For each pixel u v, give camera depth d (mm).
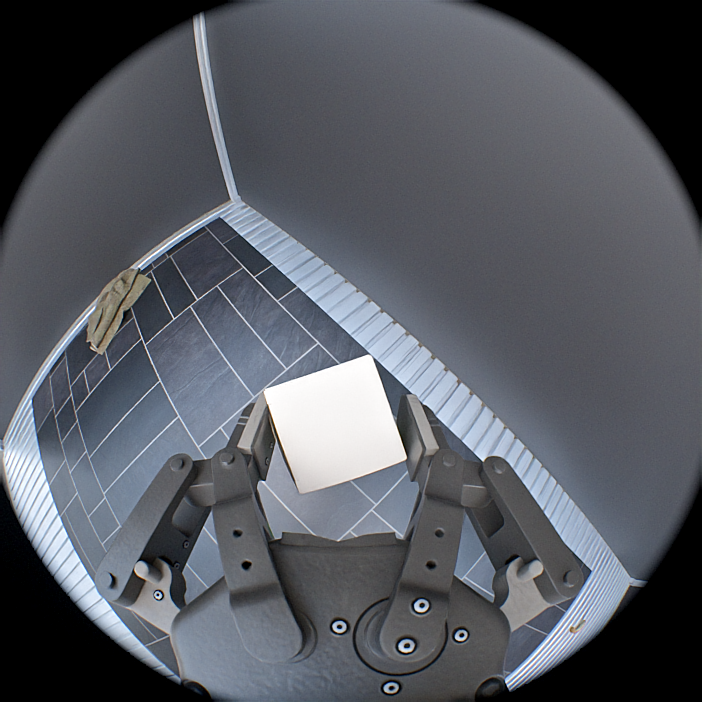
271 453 100
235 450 74
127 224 385
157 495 51
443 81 113
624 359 147
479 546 295
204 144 391
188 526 60
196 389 368
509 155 133
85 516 220
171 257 485
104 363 360
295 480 93
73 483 241
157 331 403
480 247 226
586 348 185
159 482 56
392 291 401
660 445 121
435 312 355
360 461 95
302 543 50
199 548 260
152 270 466
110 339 382
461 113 131
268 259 500
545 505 329
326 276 487
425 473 80
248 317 431
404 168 220
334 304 458
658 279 84
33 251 182
